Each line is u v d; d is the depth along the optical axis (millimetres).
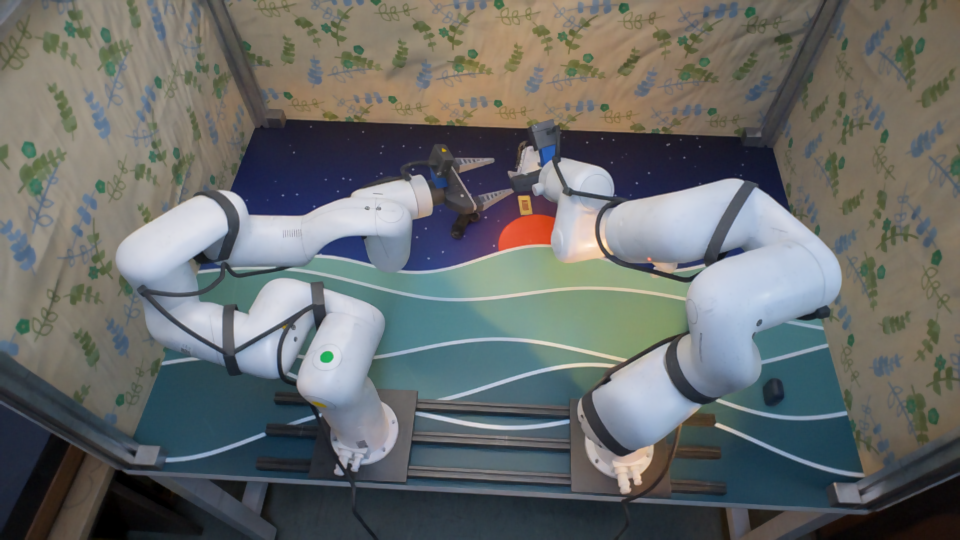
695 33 1378
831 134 1303
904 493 994
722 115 1568
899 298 1050
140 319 1170
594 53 1435
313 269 1381
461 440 1141
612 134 1627
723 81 1481
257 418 1185
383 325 959
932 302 967
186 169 1308
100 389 1064
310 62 1499
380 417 1051
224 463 1136
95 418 996
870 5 1179
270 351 878
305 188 1517
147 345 1196
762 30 1363
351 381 885
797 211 1444
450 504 1852
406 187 1063
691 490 1091
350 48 1459
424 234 1437
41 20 897
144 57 1145
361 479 1094
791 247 640
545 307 1327
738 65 1441
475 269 1382
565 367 1247
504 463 1137
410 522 1823
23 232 881
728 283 605
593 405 817
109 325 1080
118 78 1074
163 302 906
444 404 1184
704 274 627
